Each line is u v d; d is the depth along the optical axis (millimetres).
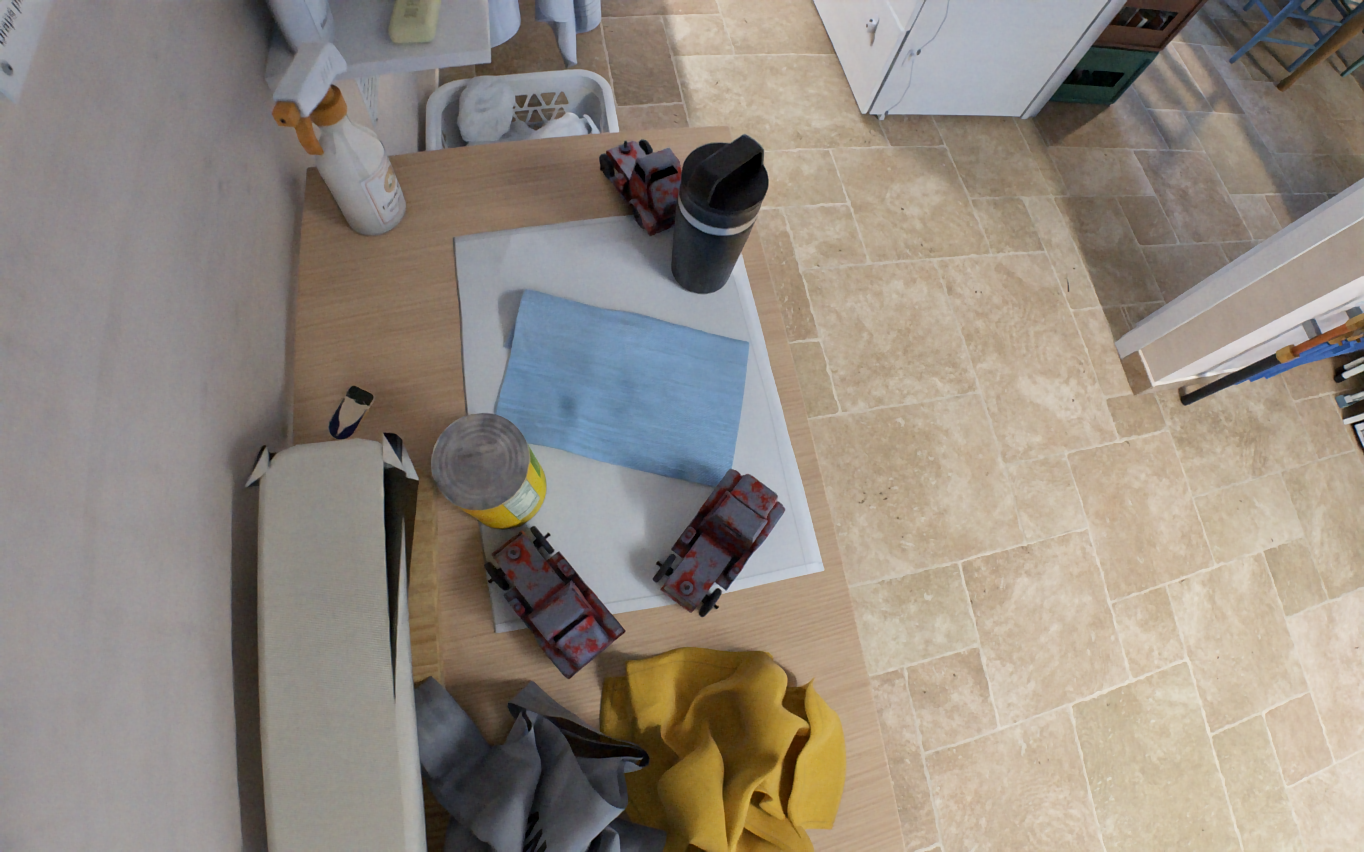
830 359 1656
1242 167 2195
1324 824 1376
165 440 389
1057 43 1721
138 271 376
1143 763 1389
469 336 623
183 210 436
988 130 2031
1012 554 1537
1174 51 2398
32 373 279
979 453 1619
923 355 1696
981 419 1653
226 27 512
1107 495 1625
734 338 655
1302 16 2205
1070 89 2079
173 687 352
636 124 1845
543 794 435
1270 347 1565
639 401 619
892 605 1460
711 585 545
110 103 353
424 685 497
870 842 510
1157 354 1651
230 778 389
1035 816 1324
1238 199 2124
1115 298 1859
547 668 532
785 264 1738
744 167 539
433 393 601
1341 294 1195
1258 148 2257
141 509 353
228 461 470
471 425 491
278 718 391
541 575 530
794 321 1681
